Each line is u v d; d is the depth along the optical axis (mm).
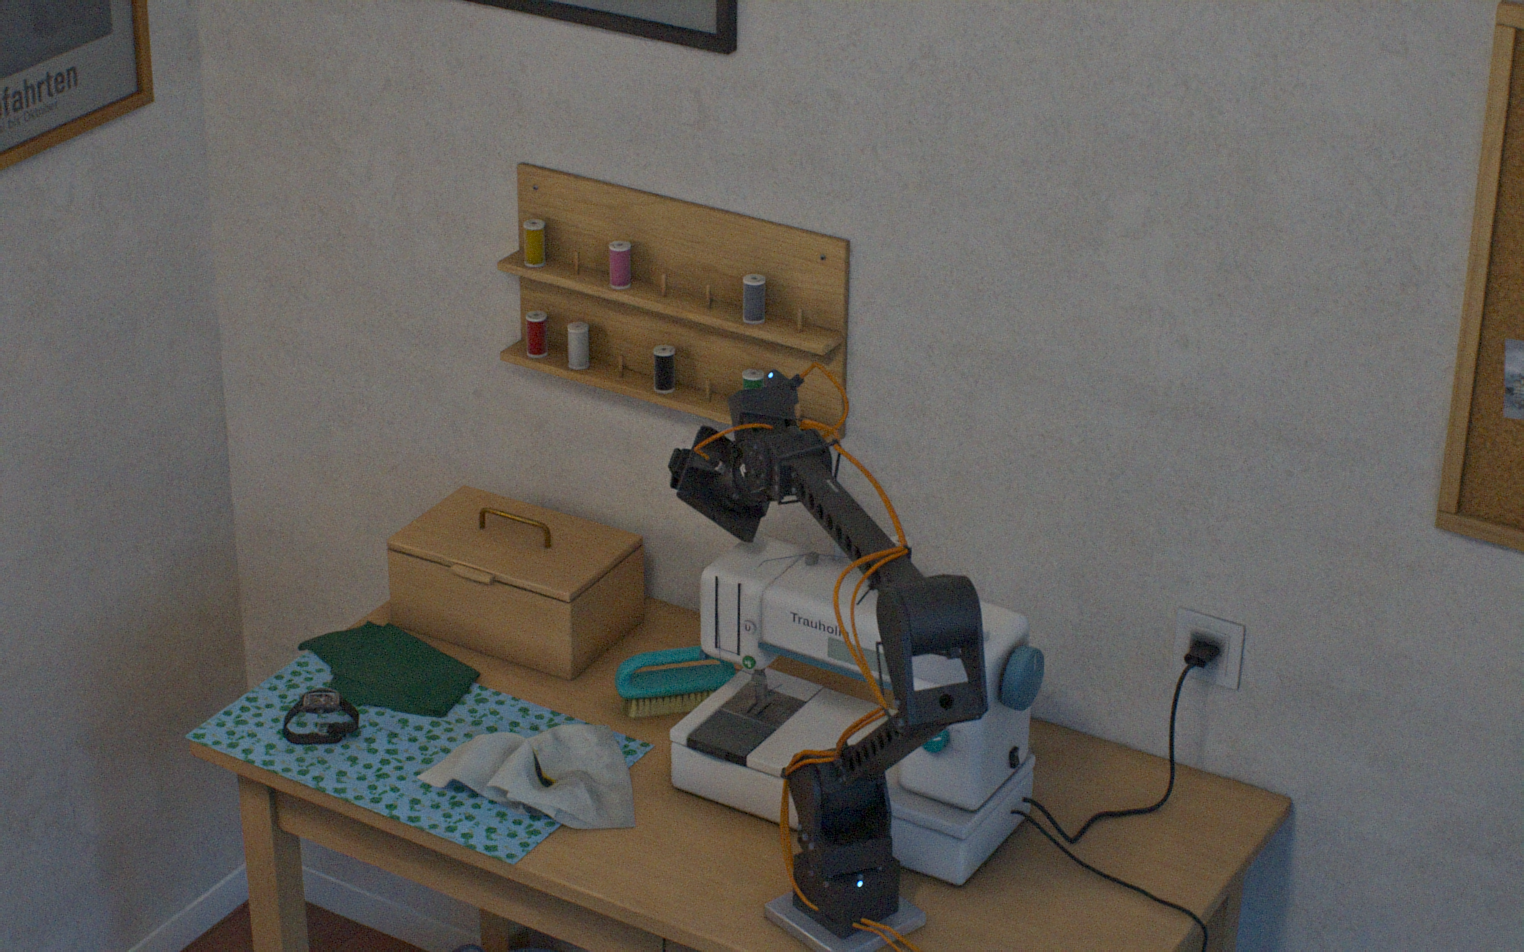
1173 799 3416
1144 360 3311
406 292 3869
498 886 3389
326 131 3832
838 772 3092
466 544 3692
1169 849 3324
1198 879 3271
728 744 3363
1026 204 3312
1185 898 3238
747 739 3373
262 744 3494
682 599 3823
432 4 3654
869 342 3504
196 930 4373
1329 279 3146
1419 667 3275
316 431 4062
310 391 4037
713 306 3564
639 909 3210
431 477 3978
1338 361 3179
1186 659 3387
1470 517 3148
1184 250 3227
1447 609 3227
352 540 4109
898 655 2781
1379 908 3432
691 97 3500
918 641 2771
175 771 4245
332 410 4029
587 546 3691
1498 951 3365
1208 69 3124
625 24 3481
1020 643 3215
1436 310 3092
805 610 3253
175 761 4239
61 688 3971
